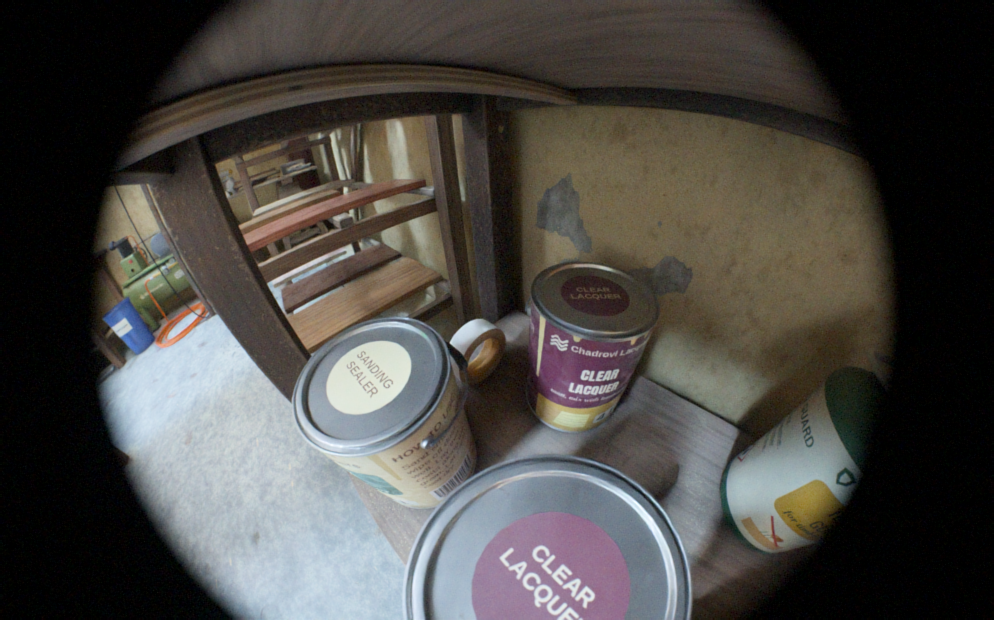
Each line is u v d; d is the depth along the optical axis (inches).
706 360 13.91
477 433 14.77
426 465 8.10
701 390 14.95
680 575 2.95
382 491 8.88
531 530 4.53
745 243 9.57
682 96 7.05
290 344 10.52
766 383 10.87
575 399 12.04
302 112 7.69
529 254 21.94
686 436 12.66
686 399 16.24
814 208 6.16
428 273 30.20
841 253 5.70
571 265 13.89
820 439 4.44
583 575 3.56
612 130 12.02
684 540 7.99
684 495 9.87
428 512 10.87
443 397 7.89
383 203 39.54
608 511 4.64
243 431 21.40
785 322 9.07
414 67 5.02
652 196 12.40
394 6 2.31
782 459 5.98
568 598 3.21
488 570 3.85
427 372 8.63
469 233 26.62
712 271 11.61
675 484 10.51
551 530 4.48
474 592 3.46
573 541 4.21
